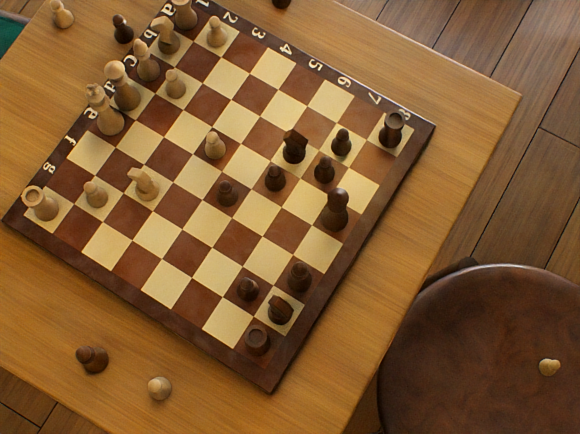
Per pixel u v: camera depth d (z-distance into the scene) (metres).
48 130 0.956
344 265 0.888
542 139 1.744
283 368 0.856
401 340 1.163
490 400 1.143
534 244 1.675
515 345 1.165
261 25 0.995
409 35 1.821
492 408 1.139
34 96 0.969
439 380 1.150
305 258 0.891
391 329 0.883
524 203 1.701
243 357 0.860
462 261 1.215
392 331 0.882
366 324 0.885
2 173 0.941
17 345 0.881
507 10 1.838
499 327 1.172
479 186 1.713
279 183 0.906
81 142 0.934
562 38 1.815
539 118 1.758
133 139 0.935
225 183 0.870
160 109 0.945
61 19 0.985
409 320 1.171
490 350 1.163
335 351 0.876
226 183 0.871
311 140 0.932
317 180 0.915
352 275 0.901
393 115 0.887
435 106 0.961
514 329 1.171
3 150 0.949
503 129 0.952
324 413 0.857
